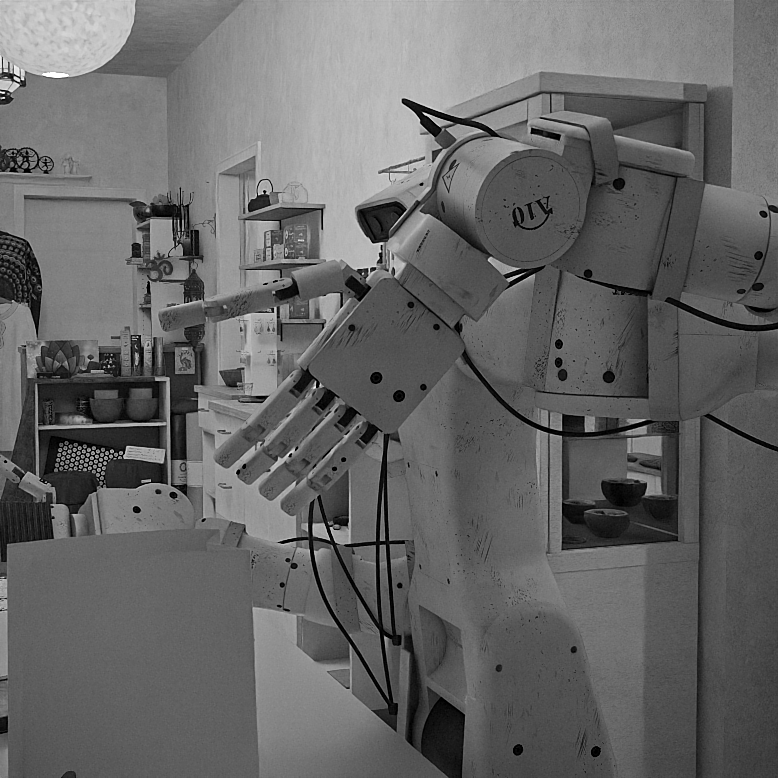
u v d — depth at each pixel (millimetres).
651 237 795
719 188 816
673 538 2751
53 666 759
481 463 1171
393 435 1385
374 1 4626
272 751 1210
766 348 934
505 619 1137
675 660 2717
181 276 7934
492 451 1172
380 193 1208
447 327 798
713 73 2655
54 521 1334
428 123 820
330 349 780
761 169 2632
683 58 2759
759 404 2663
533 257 776
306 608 1357
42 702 755
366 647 3550
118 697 780
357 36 4816
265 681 1443
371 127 4690
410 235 793
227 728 802
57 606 762
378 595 1315
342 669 3879
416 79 4252
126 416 7404
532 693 1147
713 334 939
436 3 4071
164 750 788
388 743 1232
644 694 2693
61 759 760
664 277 805
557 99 2536
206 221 7487
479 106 2781
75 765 764
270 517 4273
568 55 3249
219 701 800
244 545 1384
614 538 2753
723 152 2629
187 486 7208
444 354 803
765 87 2624
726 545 2653
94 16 3972
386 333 787
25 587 747
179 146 8222
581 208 775
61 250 8603
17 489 7046
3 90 6443
